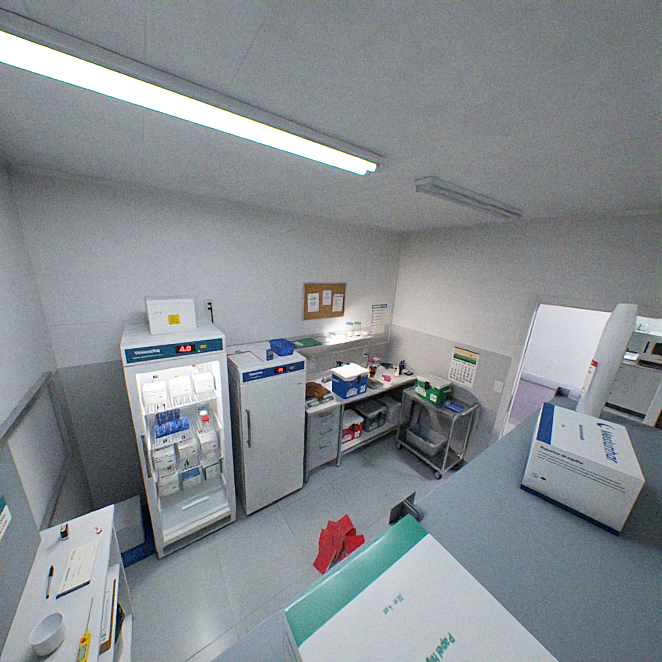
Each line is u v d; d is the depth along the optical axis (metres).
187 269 2.178
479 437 2.980
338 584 0.277
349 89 0.721
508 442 0.678
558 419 0.576
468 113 0.804
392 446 3.463
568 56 0.576
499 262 2.604
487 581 0.373
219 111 0.784
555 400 0.916
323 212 2.518
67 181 1.669
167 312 1.772
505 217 2.064
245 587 1.901
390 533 0.332
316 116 0.863
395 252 3.536
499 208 1.882
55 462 1.609
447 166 1.235
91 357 1.965
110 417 2.134
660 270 1.799
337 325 3.278
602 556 0.414
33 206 1.615
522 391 3.943
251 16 0.519
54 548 1.237
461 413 2.630
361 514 2.500
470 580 0.286
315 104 0.798
